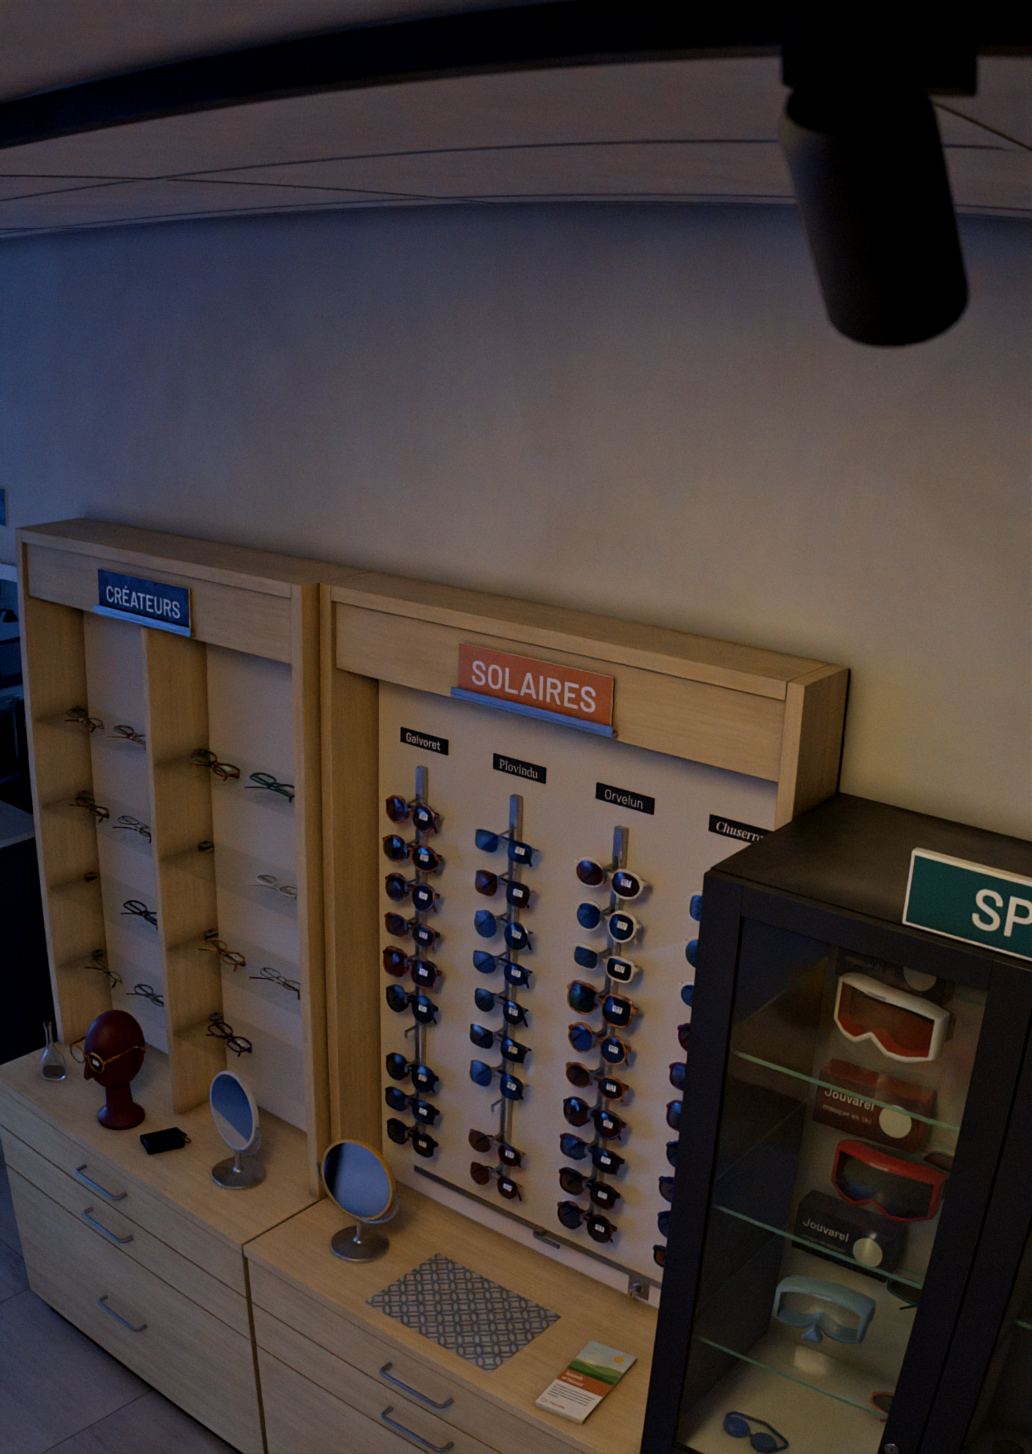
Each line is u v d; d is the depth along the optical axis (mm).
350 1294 2688
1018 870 1900
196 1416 3201
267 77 799
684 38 625
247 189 2049
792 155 570
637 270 2224
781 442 2138
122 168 1626
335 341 2674
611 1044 2529
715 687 2140
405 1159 3041
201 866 3190
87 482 3281
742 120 1115
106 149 1397
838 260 604
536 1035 2702
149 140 1333
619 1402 2403
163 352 3004
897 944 1718
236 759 3087
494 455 2495
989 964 1641
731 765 2152
